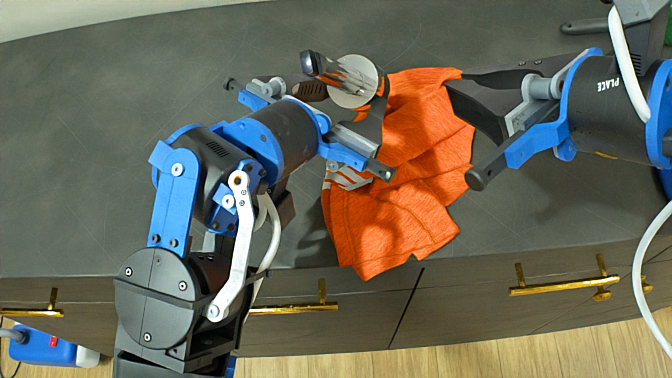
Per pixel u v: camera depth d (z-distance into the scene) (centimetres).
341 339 101.5
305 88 42.6
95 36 69.1
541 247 49.1
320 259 49.5
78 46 68.3
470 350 128.5
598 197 51.8
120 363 26.0
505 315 91.3
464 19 67.2
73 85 63.9
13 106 62.8
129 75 64.1
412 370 126.6
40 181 55.7
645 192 51.9
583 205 51.4
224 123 33.7
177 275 25.7
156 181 29.2
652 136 18.8
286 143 32.6
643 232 49.3
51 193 54.7
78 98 62.5
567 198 51.9
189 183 26.7
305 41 65.7
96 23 70.9
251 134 32.2
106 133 59.0
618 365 123.0
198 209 27.8
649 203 51.1
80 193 54.6
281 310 57.6
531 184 53.0
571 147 24.1
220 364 32.7
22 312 57.8
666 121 18.9
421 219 49.8
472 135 55.4
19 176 56.3
